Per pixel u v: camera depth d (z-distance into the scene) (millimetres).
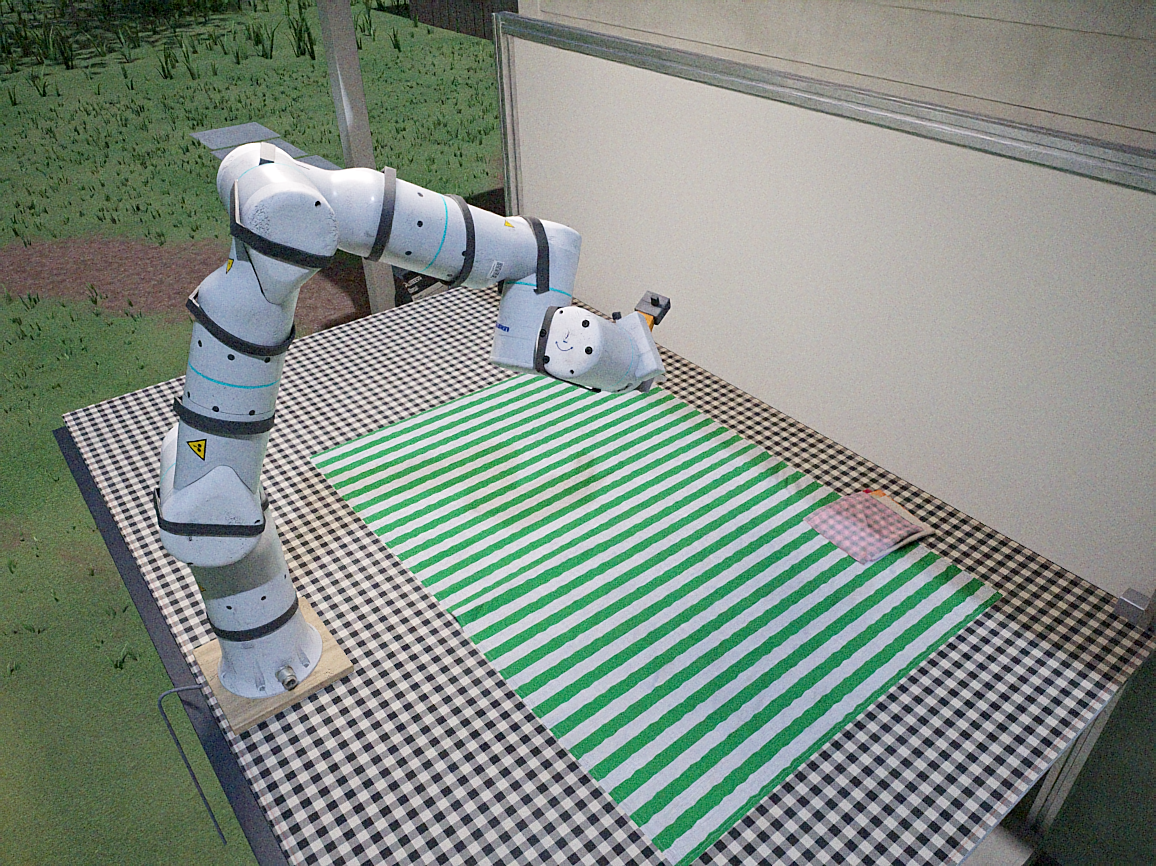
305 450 1849
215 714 1288
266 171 916
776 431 1884
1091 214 1266
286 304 954
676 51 1776
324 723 1272
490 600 1459
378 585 1508
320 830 1134
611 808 1154
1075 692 1300
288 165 947
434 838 1123
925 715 1270
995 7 1311
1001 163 1343
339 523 1648
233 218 884
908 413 1665
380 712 1287
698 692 1308
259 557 1184
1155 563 1384
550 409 1968
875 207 1554
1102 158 1190
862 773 1192
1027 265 1370
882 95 1445
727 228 1869
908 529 1584
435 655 1376
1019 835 1726
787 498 1691
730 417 1933
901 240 1536
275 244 886
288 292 934
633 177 2054
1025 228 1351
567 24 2046
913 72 1452
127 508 1694
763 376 1951
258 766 1214
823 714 1273
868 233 1586
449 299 2454
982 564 1532
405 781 1192
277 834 1130
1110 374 1330
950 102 1430
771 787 1176
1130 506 1382
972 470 1597
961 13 1353
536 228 1157
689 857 1096
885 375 1676
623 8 1933
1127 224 1232
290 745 1242
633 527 1625
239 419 993
